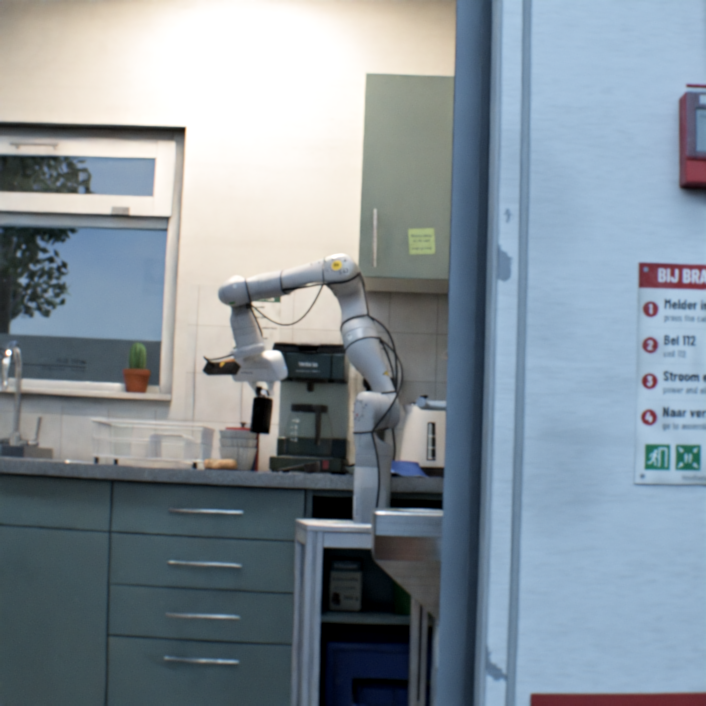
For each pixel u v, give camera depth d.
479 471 2.057
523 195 2.013
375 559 3.018
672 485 1.957
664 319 1.986
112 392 4.595
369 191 4.424
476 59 2.217
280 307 4.673
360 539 3.495
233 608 3.968
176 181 4.800
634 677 1.916
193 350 4.642
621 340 1.984
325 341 4.663
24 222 4.760
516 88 2.030
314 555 3.480
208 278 4.686
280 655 3.953
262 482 3.984
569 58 2.040
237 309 4.083
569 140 2.022
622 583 1.935
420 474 4.042
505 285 1.989
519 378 1.976
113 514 3.993
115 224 4.771
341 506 4.576
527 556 1.936
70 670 3.922
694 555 1.944
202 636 3.952
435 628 3.218
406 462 4.105
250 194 4.732
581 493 1.951
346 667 4.076
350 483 3.993
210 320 4.658
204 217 4.715
